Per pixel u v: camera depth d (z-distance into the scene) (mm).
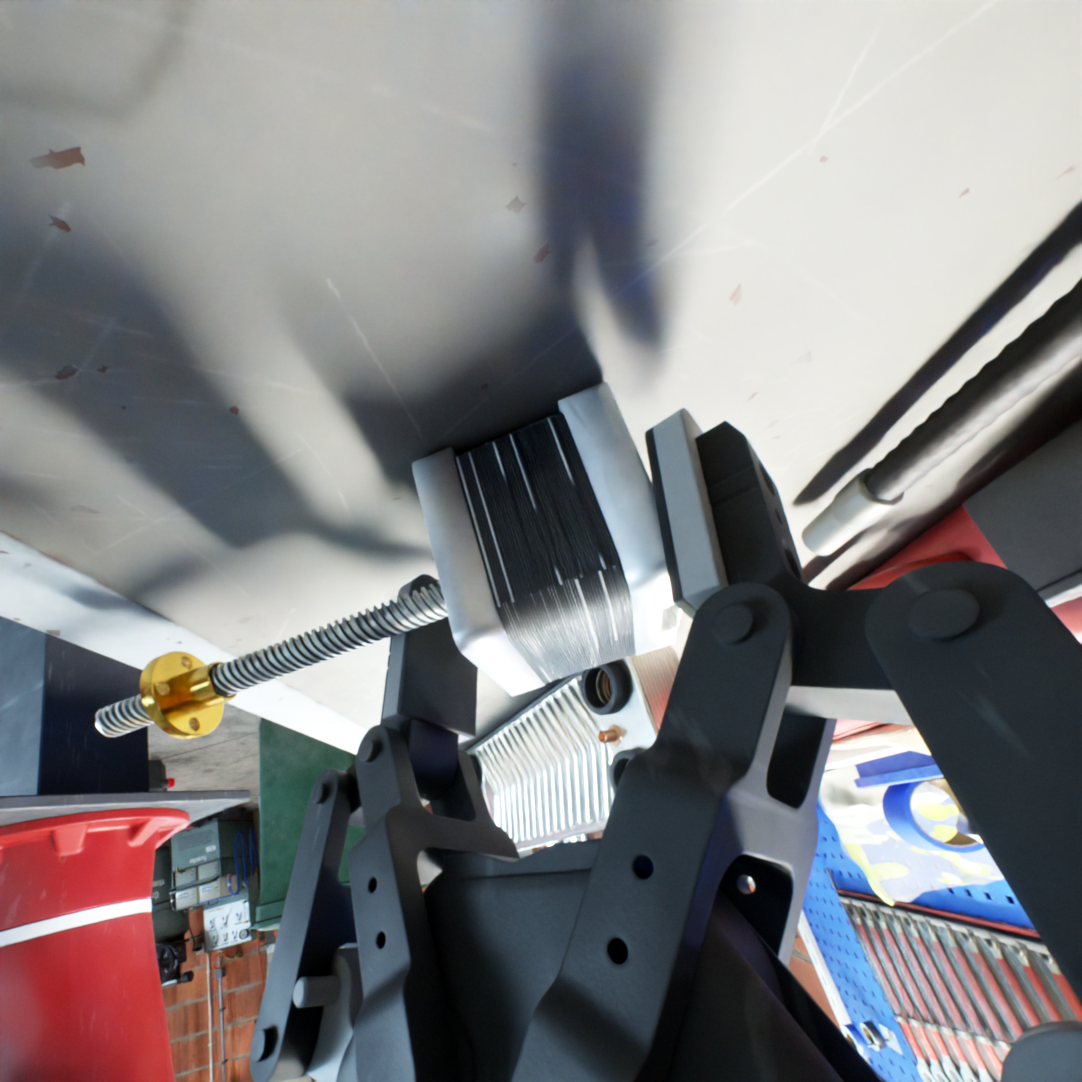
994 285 102
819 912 1349
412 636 119
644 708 226
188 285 67
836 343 104
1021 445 164
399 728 116
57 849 478
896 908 996
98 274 64
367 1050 72
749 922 73
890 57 66
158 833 580
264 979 4634
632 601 89
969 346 116
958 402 114
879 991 1176
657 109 63
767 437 127
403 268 71
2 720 554
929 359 116
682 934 51
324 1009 104
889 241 87
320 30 52
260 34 51
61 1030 441
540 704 297
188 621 139
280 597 139
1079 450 145
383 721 121
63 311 67
